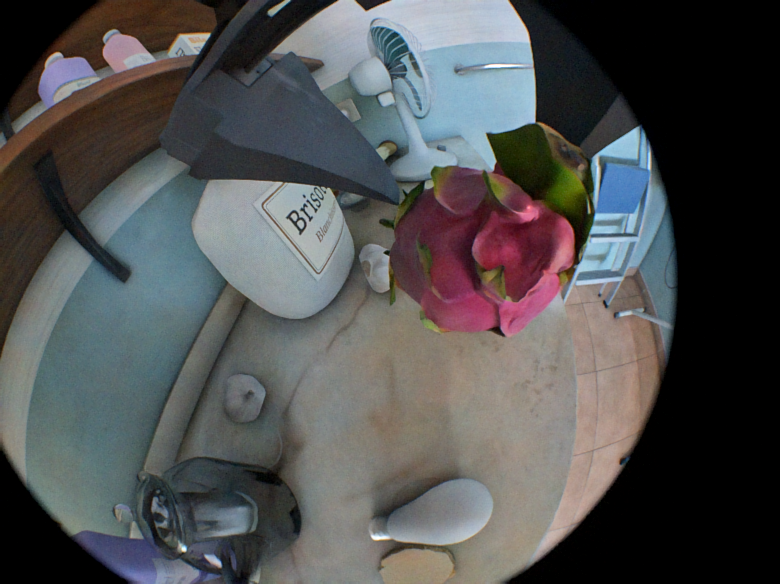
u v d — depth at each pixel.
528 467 0.058
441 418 0.139
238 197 0.188
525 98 0.226
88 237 0.142
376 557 0.060
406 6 0.158
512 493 0.051
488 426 0.109
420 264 0.063
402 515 0.076
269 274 0.228
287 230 0.216
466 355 0.163
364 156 0.066
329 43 0.331
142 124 0.154
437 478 0.102
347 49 0.339
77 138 0.066
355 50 0.337
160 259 0.297
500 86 0.249
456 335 0.181
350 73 0.267
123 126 0.121
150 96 0.115
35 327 0.096
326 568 0.060
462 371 0.156
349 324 0.265
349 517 0.106
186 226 0.340
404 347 0.206
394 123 0.512
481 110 0.348
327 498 0.130
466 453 0.105
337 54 0.361
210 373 0.345
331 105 0.057
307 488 0.145
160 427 0.235
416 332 0.209
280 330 0.325
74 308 0.162
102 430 0.150
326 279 0.271
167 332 0.299
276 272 0.228
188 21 0.136
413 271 0.073
